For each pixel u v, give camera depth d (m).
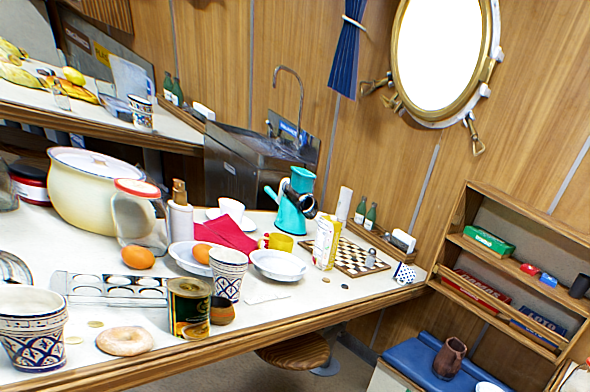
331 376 2.072
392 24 1.570
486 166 1.555
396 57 1.551
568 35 1.298
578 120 1.352
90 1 2.164
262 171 1.760
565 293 1.435
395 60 1.553
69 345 0.738
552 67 1.344
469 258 1.720
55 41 2.732
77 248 0.975
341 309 1.240
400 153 1.730
